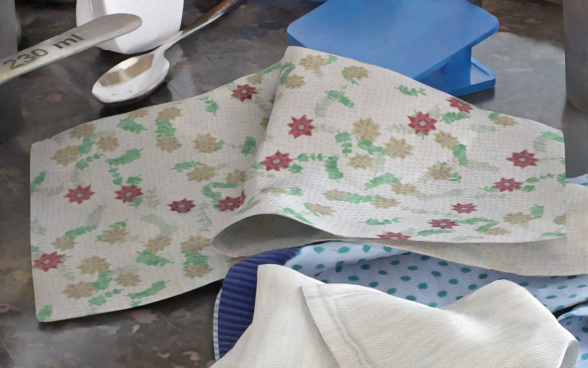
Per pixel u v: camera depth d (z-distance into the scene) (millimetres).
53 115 471
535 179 391
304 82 428
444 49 460
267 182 392
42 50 404
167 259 376
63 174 421
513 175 396
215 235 364
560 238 340
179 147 430
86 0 501
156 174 420
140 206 405
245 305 344
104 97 474
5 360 339
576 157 427
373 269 366
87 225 397
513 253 355
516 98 468
